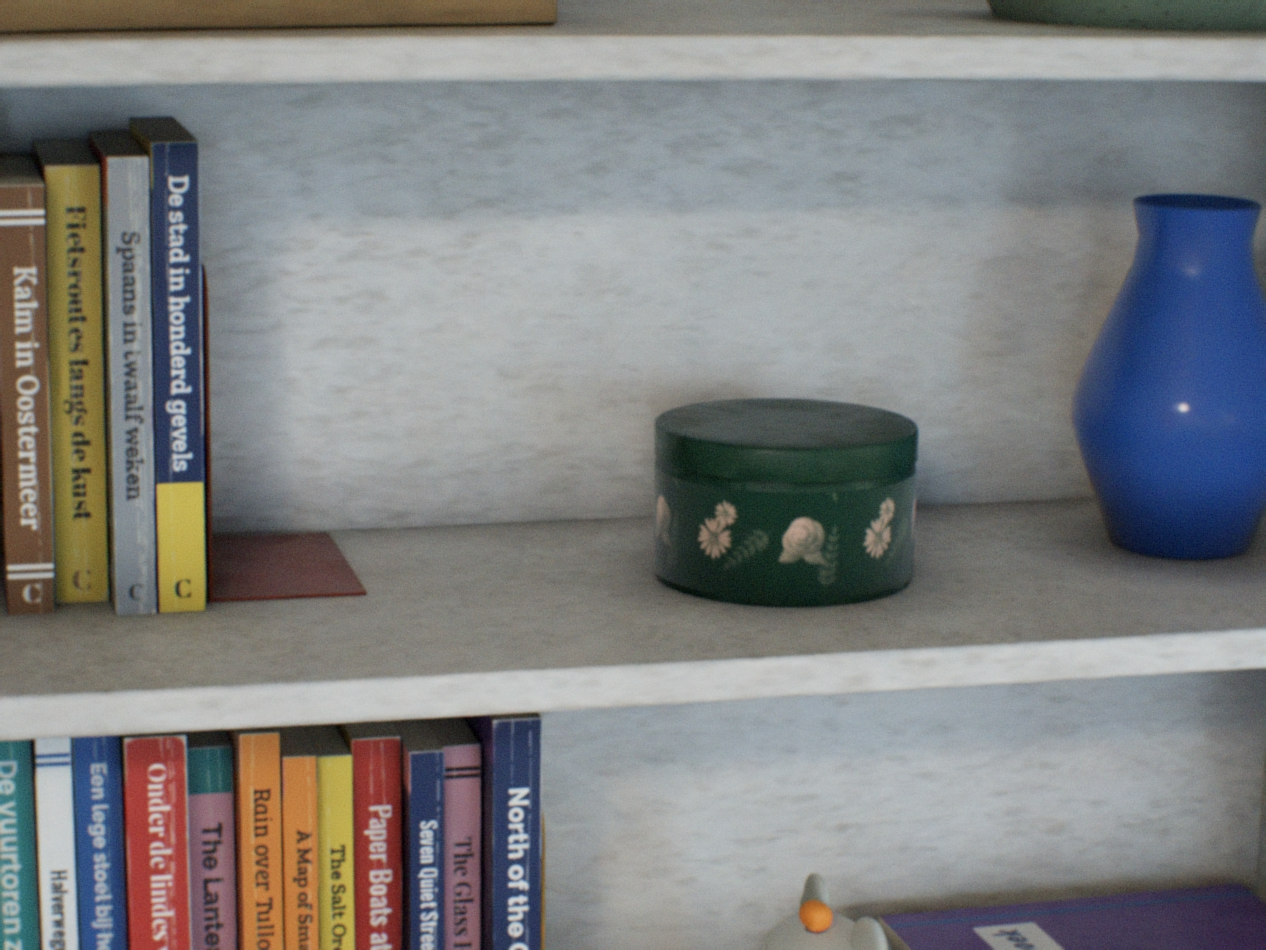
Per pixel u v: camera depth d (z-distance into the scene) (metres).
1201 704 1.601
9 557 1.284
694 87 1.459
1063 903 1.568
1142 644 1.285
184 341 1.276
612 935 1.545
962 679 1.267
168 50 1.125
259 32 1.166
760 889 1.560
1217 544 1.416
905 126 1.490
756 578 1.323
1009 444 1.541
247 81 1.136
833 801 1.559
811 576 1.322
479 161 1.441
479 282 1.454
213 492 1.443
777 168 1.479
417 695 1.209
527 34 1.169
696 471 1.328
